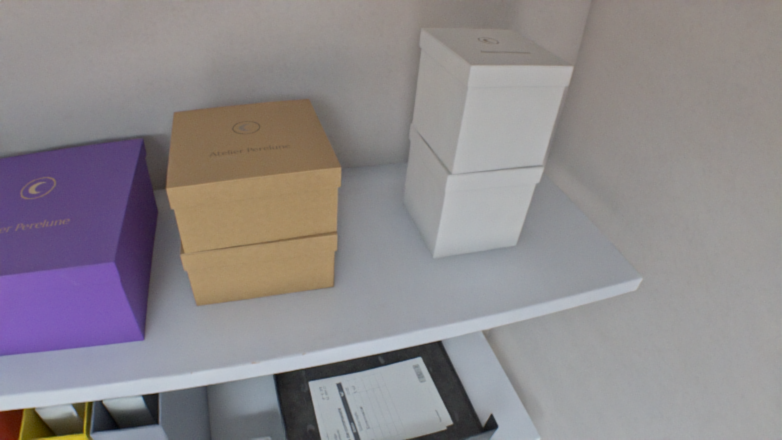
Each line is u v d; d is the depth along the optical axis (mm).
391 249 522
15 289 318
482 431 763
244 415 759
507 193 486
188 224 372
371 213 570
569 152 697
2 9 381
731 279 446
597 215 655
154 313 421
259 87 538
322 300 455
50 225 357
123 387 363
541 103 426
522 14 577
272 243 411
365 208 577
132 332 385
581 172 677
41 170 420
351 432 750
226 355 395
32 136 475
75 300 345
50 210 373
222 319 425
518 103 418
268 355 399
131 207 405
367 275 487
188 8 455
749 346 425
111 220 370
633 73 546
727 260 449
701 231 481
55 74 444
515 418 794
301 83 551
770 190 388
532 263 521
